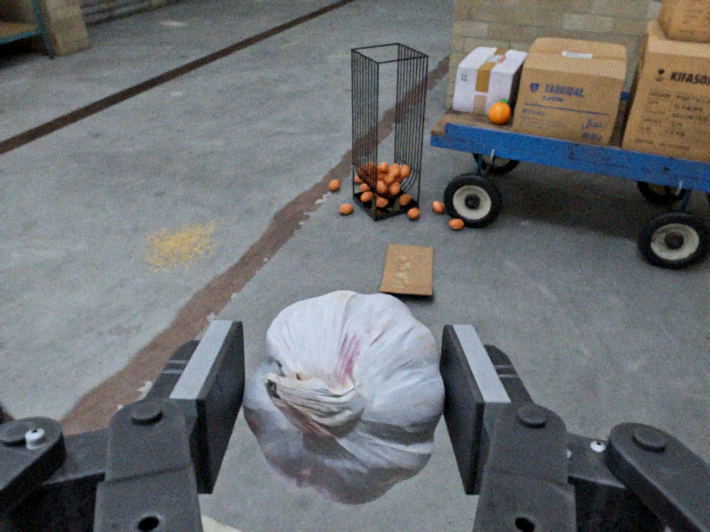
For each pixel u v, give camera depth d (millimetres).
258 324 1666
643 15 2592
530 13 2776
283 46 4423
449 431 126
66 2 4092
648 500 81
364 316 125
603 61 1808
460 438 114
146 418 88
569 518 66
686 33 1670
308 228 2123
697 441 1324
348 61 4067
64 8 4088
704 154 1675
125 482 69
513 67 1982
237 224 2145
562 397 1437
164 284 1826
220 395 111
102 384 1463
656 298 1781
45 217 2182
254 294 1786
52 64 3990
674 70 1588
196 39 4611
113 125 2997
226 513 1168
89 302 1746
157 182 2437
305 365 117
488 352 128
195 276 1864
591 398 1435
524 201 2313
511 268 1914
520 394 111
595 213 2234
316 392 108
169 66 3944
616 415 1389
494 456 84
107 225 2134
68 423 1357
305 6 5829
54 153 2690
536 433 90
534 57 1839
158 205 2266
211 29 4920
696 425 1363
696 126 1643
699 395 1443
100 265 1913
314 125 3007
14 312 1703
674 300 1772
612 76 1675
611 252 2000
